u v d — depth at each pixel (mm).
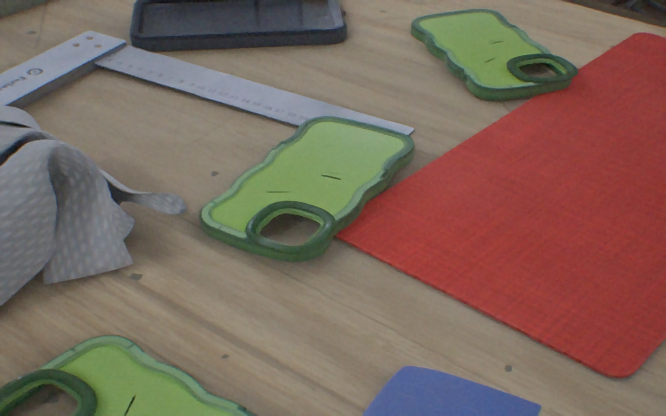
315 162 534
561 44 696
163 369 393
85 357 403
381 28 718
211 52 679
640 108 609
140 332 430
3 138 448
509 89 611
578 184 533
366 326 435
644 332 430
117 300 449
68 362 400
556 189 528
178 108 609
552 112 603
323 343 425
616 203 517
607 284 458
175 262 474
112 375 393
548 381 407
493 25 701
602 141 573
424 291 457
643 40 698
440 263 471
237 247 482
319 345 424
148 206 486
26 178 425
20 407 391
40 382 389
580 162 553
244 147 568
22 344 423
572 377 409
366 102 618
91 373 395
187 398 381
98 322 436
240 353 419
